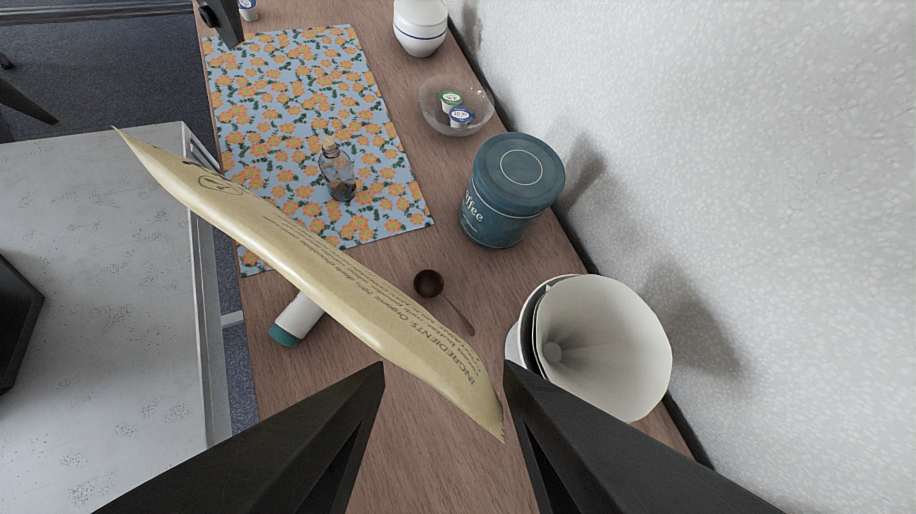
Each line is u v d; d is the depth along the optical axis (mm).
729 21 238
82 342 301
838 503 264
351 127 488
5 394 279
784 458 292
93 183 365
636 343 300
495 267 426
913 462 217
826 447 260
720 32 245
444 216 447
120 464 270
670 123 299
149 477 269
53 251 330
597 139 384
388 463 322
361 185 448
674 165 307
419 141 496
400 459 325
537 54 438
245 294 370
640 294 391
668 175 315
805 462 277
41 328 302
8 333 289
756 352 287
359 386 76
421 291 396
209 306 356
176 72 1603
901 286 199
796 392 268
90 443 273
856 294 218
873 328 215
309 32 560
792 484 292
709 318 318
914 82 175
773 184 242
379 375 91
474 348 379
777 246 250
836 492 263
